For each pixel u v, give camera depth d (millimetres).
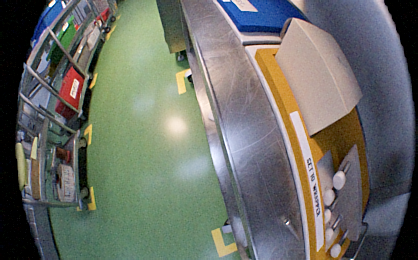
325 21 216
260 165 132
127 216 550
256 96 153
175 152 667
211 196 621
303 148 115
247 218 109
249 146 137
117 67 820
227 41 177
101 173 594
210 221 587
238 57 168
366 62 106
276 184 127
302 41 91
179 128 701
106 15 863
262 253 106
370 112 137
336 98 71
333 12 158
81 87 555
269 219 117
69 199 311
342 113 67
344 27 144
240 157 133
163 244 534
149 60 828
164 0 391
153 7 1104
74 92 461
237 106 148
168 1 406
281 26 175
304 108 122
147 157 651
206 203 610
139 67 811
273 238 111
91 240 428
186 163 656
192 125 708
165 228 560
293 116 124
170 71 799
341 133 125
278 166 132
